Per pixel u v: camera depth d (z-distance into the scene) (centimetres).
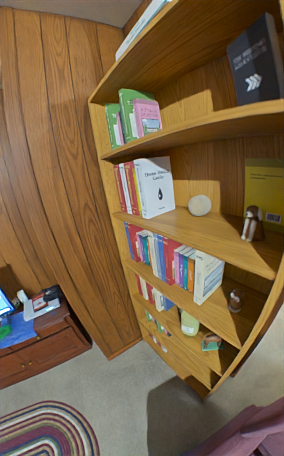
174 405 73.6
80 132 63.7
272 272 23.6
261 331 56.7
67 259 76.3
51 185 63.4
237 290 45.6
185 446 46.6
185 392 81.1
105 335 104.9
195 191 64.0
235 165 45.2
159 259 66.5
